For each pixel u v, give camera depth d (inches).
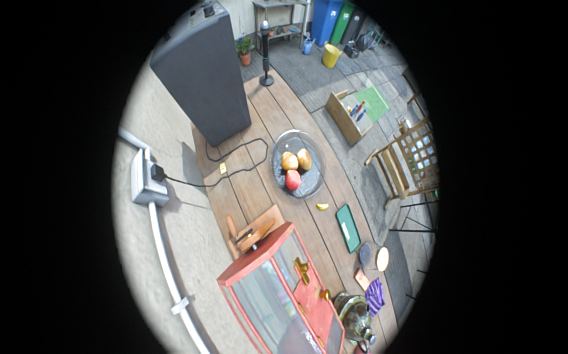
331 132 55.63
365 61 74.93
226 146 21.22
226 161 20.70
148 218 7.64
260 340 5.79
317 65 66.28
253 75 62.03
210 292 12.01
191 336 6.01
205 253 15.23
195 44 6.55
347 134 52.68
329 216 19.43
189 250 12.15
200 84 10.08
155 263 6.68
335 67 67.38
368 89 65.38
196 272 11.53
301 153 18.29
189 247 12.39
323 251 18.40
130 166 6.66
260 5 37.19
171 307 6.17
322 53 70.54
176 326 5.61
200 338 6.39
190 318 6.77
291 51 68.63
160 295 5.77
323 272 17.76
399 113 64.63
